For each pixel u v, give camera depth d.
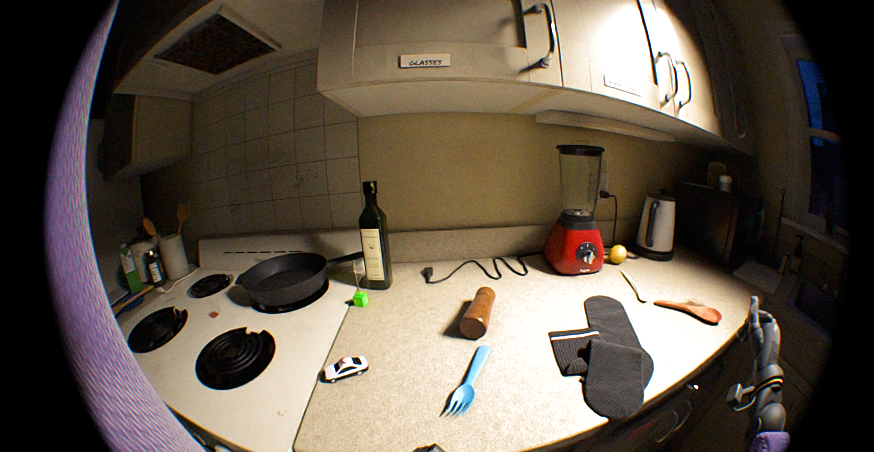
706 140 0.569
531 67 0.384
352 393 0.298
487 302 0.475
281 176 0.689
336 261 0.633
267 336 0.394
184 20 0.163
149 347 0.242
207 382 0.231
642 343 0.339
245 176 0.671
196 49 0.299
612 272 0.633
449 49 0.366
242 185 0.677
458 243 0.783
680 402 0.324
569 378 0.308
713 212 0.567
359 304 0.533
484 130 0.721
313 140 0.673
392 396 0.300
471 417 0.265
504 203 0.785
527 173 0.767
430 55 0.365
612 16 0.359
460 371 0.351
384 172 0.728
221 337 0.337
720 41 0.355
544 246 0.748
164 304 0.392
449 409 0.270
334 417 0.251
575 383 0.296
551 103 0.539
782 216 0.373
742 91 0.431
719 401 0.350
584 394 0.272
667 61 0.385
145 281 0.448
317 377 0.324
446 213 0.777
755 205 0.462
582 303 0.505
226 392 0.232
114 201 0.359
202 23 0.229
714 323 0.308
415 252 0.778
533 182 0.776
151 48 0.151
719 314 0.312
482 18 0.359
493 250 0.800
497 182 0.766
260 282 0.579
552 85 0.397
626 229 0.835
